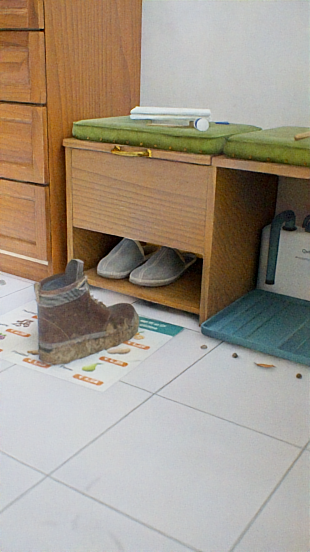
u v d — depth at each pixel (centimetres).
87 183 154.6
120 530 83.0
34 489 90.3
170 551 79.7
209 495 90.3
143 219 148.0
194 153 135.5
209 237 138.8
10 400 113.5
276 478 94.4
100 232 172.5
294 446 102.5
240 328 143.6
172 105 178.5
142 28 176.9
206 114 146.0
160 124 148.5
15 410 110.3
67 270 128.0
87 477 93.3
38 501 87.9
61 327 124.1
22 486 90.9
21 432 103.9
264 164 125.4
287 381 123.5
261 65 160.5
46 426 105.9
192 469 95.9
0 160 163.1
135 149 142.1
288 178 165.1
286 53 156.0
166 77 177.0
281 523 85.2
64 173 161.3
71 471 94.5
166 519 85.3
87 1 154.4
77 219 159.9
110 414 110.0
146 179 144.2
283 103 160.1
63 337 124.9
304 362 128.1
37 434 103.5
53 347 124.7
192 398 116.1
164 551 79.7
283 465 97.5
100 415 109.6
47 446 100.4
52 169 157.1
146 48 178.0
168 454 99.4
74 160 154.8
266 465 97.4
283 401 116.1
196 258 177.8
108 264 164.1
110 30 164.3
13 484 91.3
